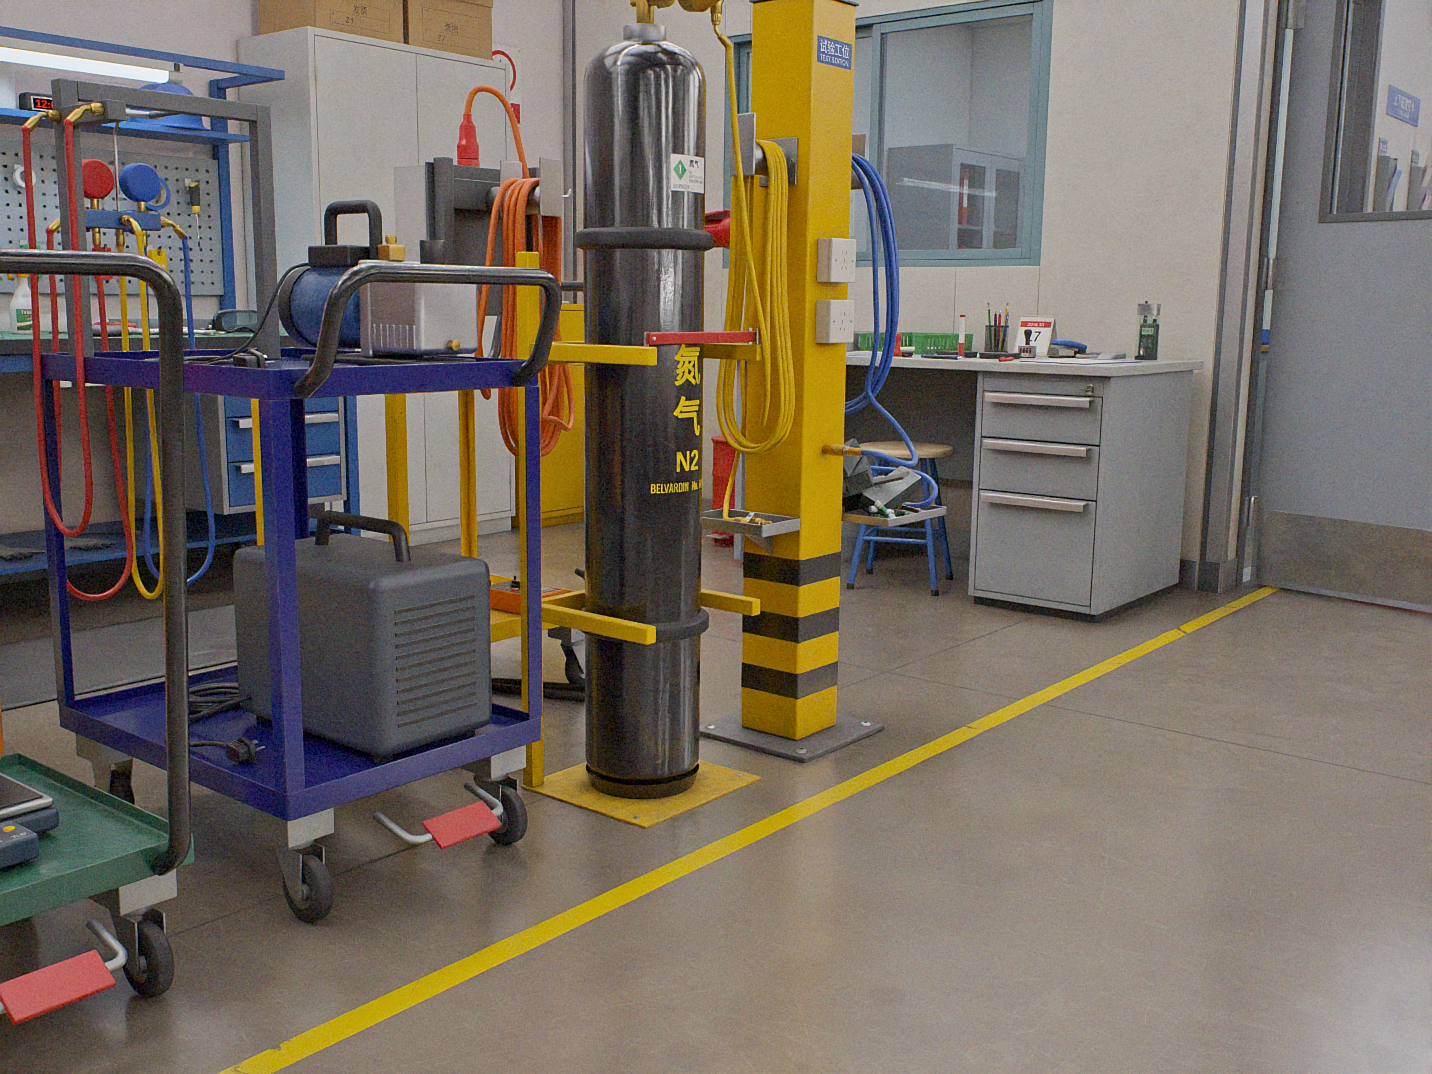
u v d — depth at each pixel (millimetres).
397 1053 1697
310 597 2181
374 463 4971
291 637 1932
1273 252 7564
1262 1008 1830
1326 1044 1742
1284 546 4524
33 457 4445
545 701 3192
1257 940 2027
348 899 2130
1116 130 4513
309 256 2271
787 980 1891
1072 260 4663
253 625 2295
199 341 4031
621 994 1848
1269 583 4577
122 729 2243
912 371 4988
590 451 2493
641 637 2388
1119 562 4100
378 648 2097
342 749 2217
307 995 1835
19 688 3230
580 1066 1673
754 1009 1812
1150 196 4469
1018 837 2409
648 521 2462
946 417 4923
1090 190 4593
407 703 2146
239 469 4221
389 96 4839
